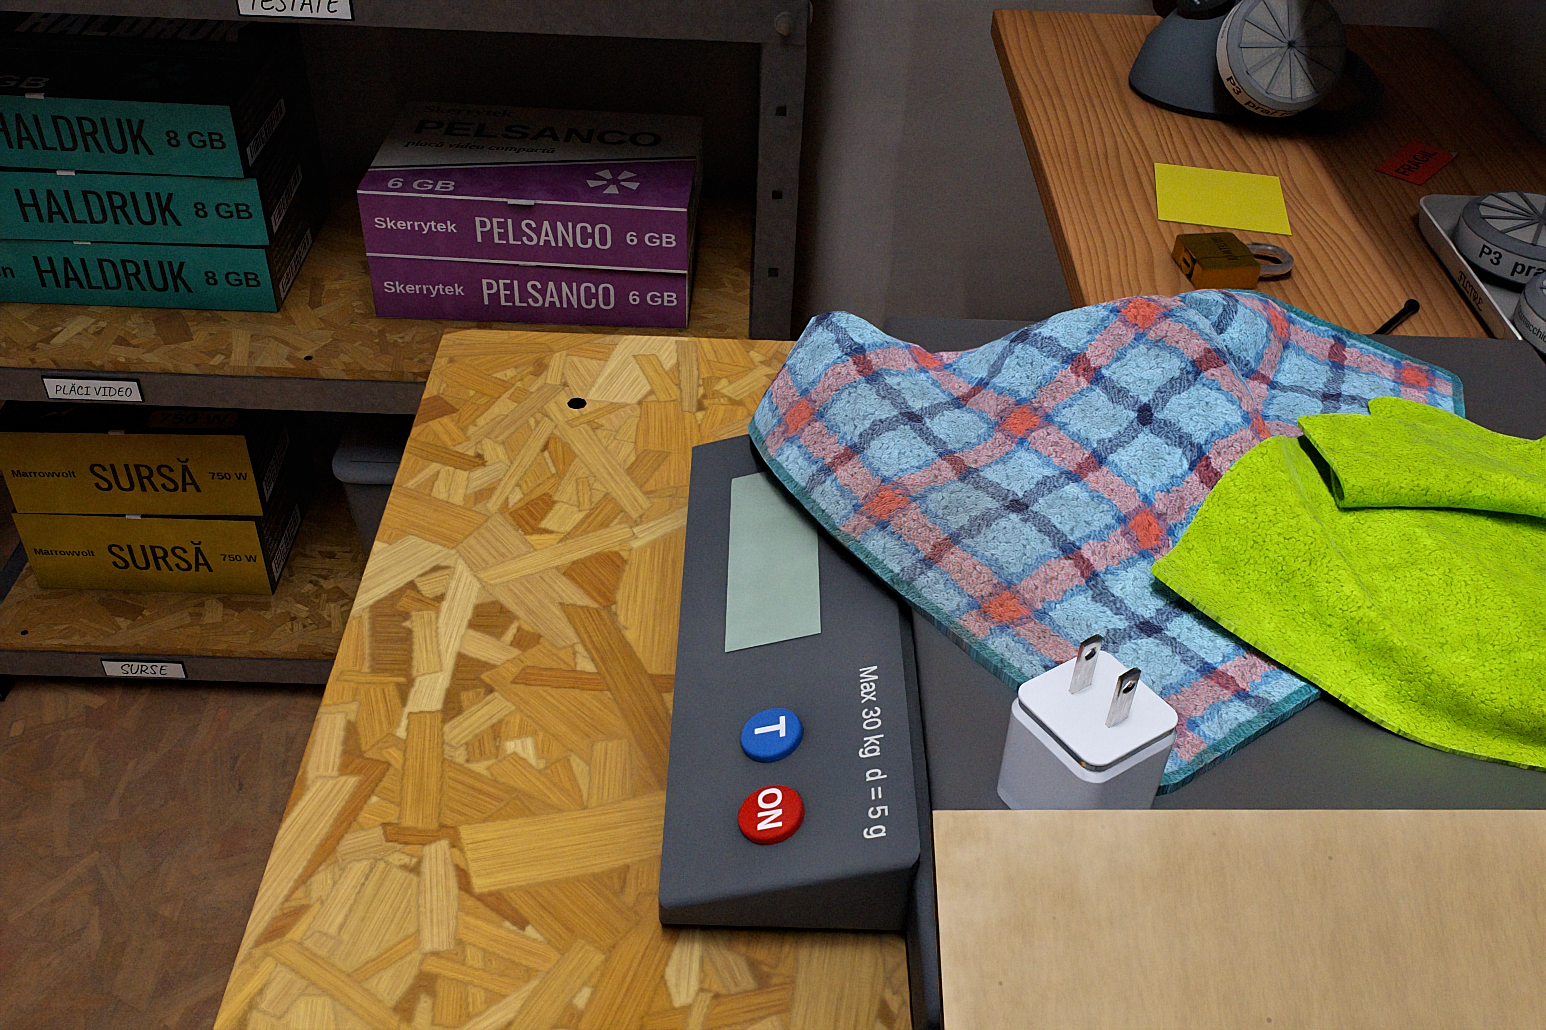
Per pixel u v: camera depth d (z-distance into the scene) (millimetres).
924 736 392
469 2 1121
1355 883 213
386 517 515
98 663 1587
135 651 1579
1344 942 209
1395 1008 206
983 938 207
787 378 500
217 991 1361
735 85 1585
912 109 1602
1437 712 390
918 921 357
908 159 1641
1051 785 346
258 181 1326
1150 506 438
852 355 489
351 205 1586
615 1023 366
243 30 1401
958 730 386
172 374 1346
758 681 424
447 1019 365
